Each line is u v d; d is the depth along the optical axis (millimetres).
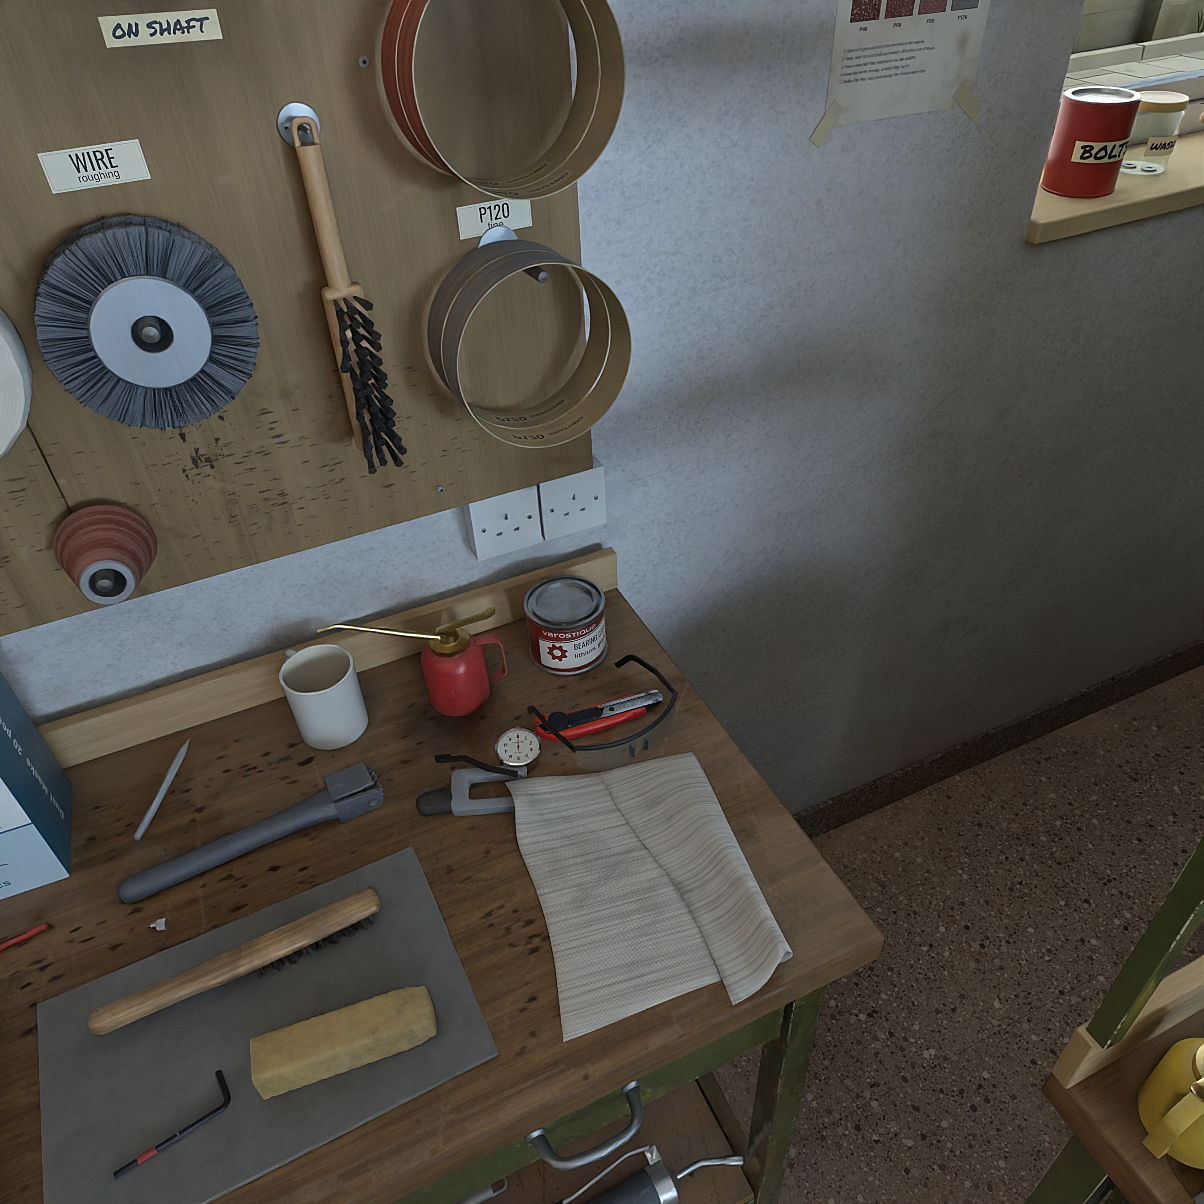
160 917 926
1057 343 1439
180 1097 788
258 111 780
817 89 1030
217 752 1090
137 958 894
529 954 878
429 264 914
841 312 1225
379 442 892
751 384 1230
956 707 1964
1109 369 1529
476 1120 769
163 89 744
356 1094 784
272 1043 781
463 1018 830
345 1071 795
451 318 877
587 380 1003
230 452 938
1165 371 1596
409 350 956
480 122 859
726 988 843
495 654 1197
